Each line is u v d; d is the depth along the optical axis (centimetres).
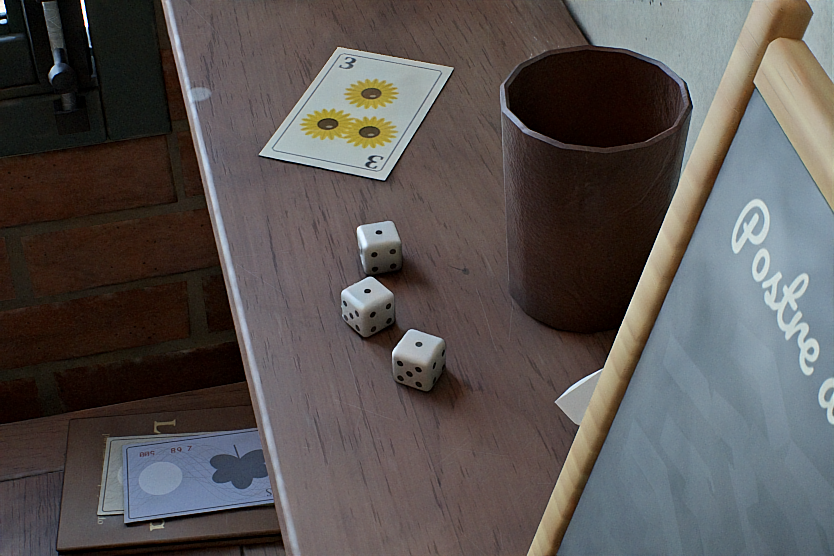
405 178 66.5
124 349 119.7
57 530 106.1
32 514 107.2
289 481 53.1
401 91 71.6
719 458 35.8
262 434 56.4
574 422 53.4
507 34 75.5
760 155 34.9
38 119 104.3
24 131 104.6
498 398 56.1
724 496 35.5
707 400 36.6
